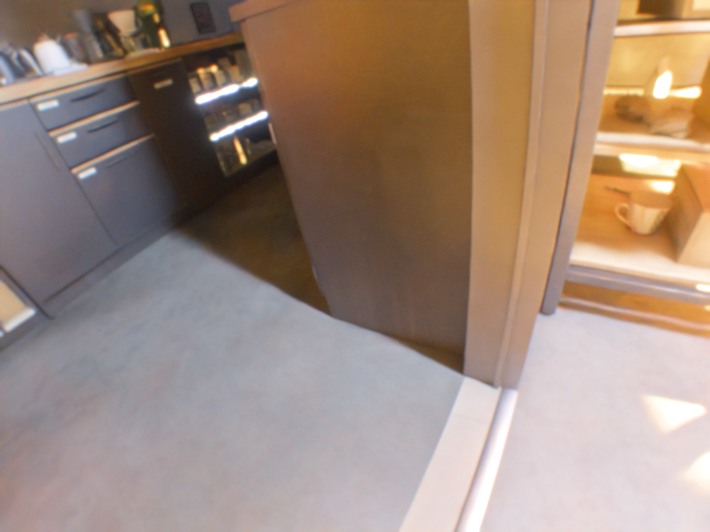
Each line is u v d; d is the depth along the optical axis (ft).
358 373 2.853
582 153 2.027
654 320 2.652
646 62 4.343
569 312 2.940
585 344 2.630
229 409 2.742
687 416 1.973
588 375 2.401
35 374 3.424
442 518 1.843
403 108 1.769
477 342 2.329
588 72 1.737
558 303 3.054
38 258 3.978
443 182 1.927
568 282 3.246
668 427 1.950
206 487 2.206
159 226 5.721
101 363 3.419
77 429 2.738
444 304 2.528
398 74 1.663
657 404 2.087
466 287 2.319
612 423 2.067
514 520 1.751
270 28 1.828
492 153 1.504
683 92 3.465
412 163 1.953
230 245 5.071
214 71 5.999
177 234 5.775
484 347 2.323
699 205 2.121
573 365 2.502
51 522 2.084
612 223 2.916
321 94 1.957
